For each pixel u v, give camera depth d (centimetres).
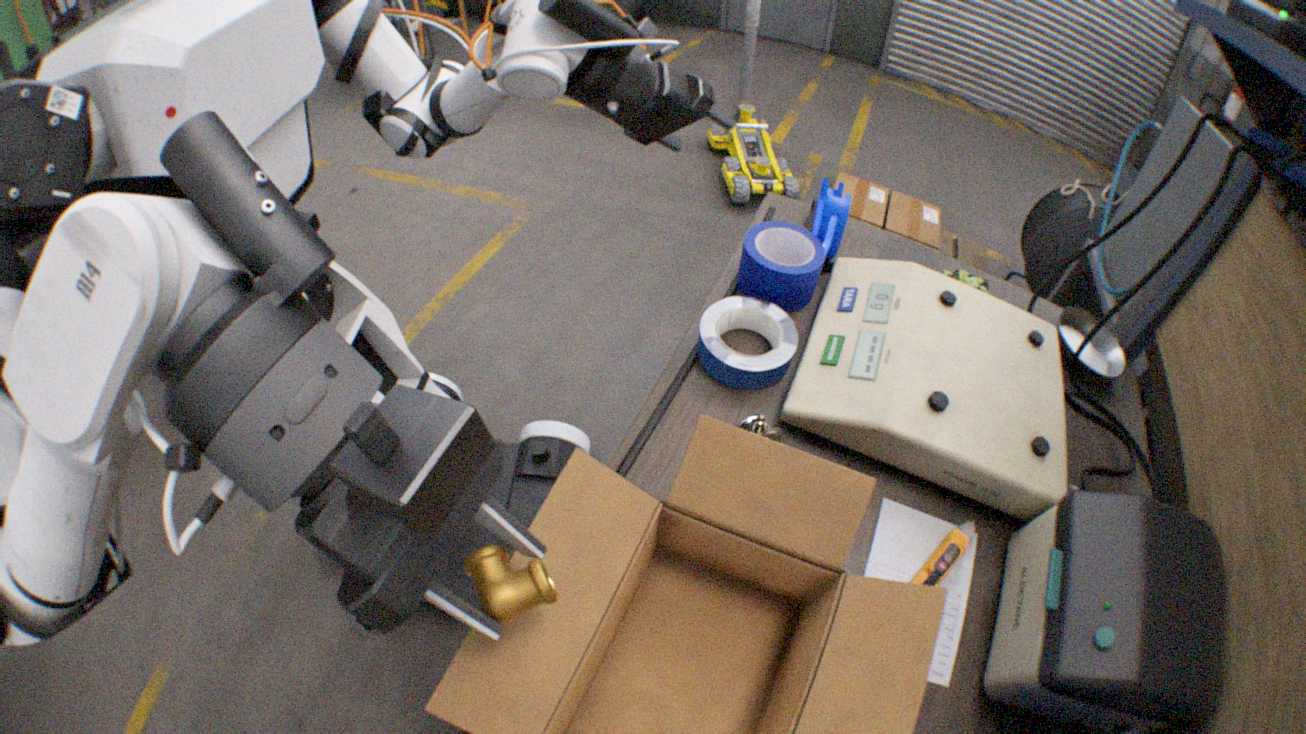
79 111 17.2
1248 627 21.2
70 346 11.3
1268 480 24.8
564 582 33.9
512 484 125.2
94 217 10.6
